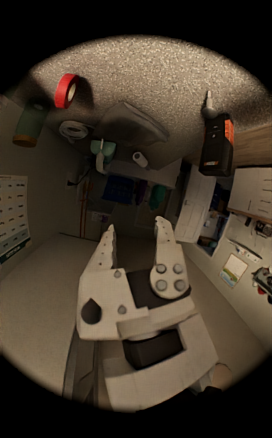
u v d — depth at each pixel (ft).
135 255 7.378
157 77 0.196
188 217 7.815
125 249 7.853
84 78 0.181
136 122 0.597
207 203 7.550
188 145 0.845
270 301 1.251
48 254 1.122
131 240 9.656
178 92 0.268
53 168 1.173
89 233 4.495
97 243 1.849
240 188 3.605
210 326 2.471
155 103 0.411
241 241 4.179
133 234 10.521
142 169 2.574
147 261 6.973
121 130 0.793
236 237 4.574
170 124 0.610
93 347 1.066
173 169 2.664
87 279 0.166
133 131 0.784
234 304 3.243
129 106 0.454
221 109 0.254
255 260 2.780
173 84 0.221
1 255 0.460
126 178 3.154
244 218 3.327
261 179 2.339
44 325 0.362
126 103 0.424
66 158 1.418
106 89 0.303
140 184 2.832
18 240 0.733
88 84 0.237
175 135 0.751
